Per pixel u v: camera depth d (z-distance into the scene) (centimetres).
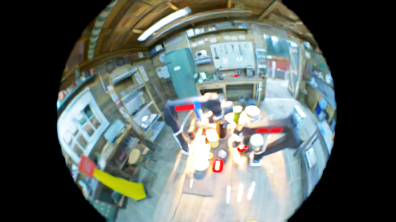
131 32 63.7
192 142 72.0
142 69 189.2
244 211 15.6
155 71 241.1
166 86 276.1
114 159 99.2
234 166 44.4
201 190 35.9
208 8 62.4
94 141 59.4
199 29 133.7
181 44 171.4
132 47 129.8
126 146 124.9
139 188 74.7
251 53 137.4
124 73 112.0
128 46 112.3
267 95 220.1
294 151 61.0
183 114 261.3
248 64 159.4
